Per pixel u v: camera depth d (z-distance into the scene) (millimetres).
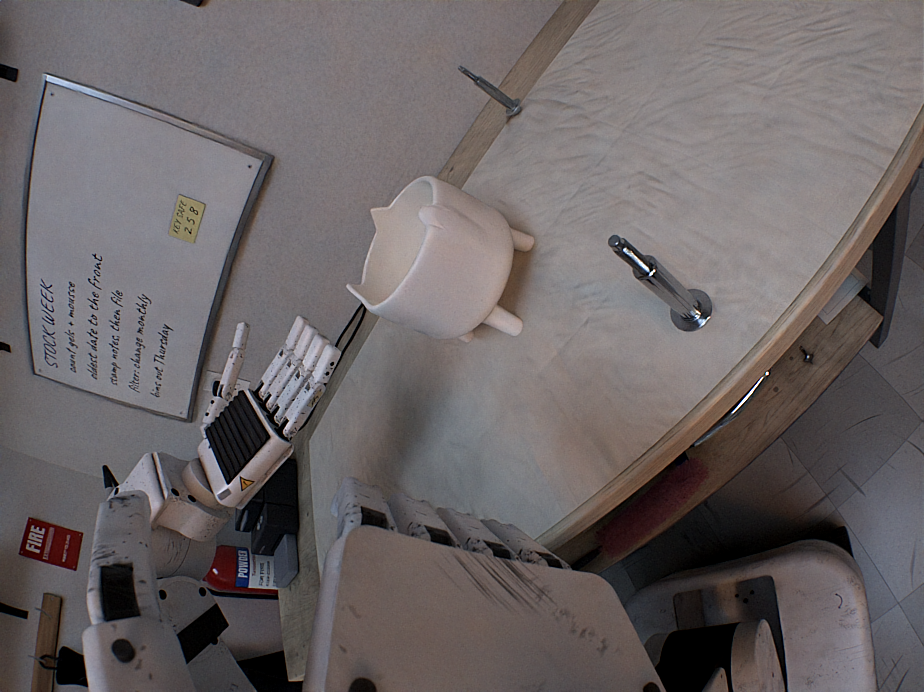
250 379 874
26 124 341
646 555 1002
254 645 863
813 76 189
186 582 245
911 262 584
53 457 787
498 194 505
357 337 789
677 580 617
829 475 675
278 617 981
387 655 54
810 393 609
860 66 154
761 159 225
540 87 500
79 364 657
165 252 605
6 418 640
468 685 54
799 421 778
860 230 163
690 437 248
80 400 722
